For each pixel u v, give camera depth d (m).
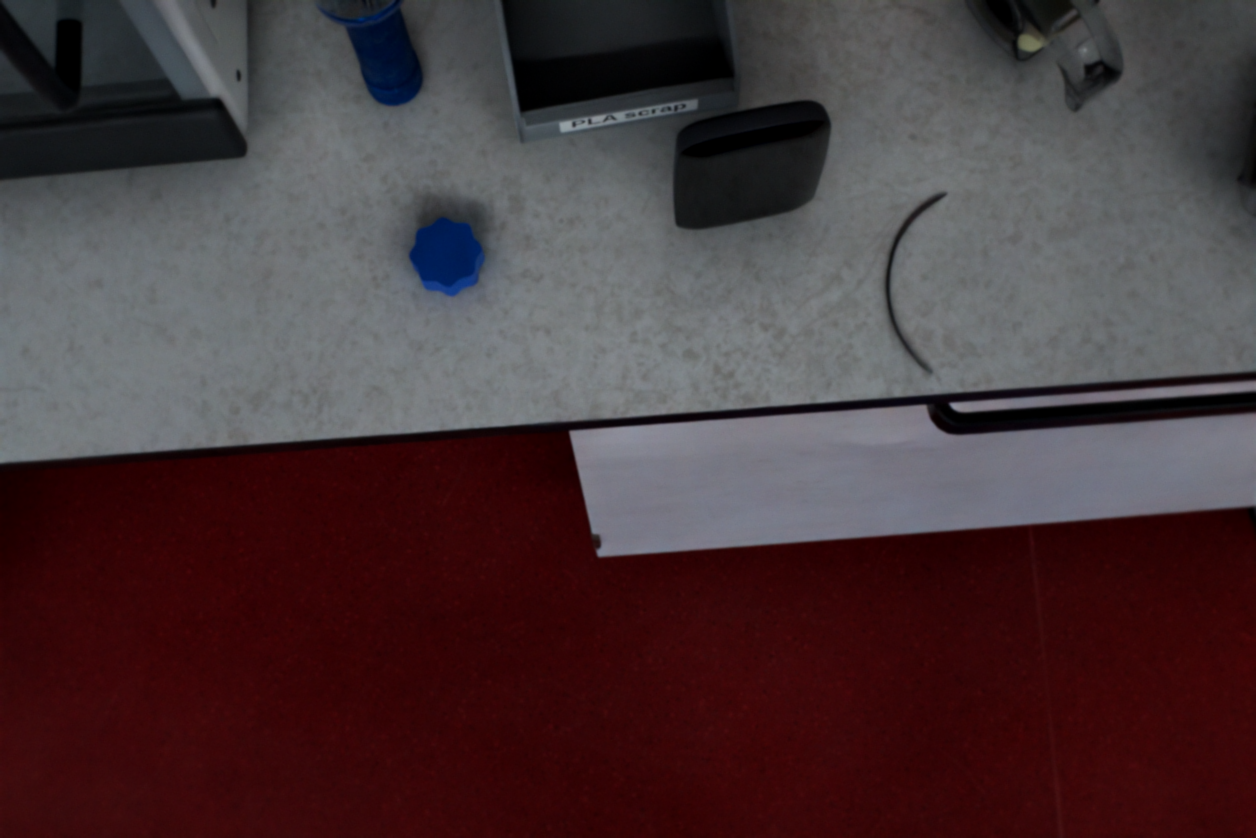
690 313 0.852
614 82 0.872
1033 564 1.724
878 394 0.842
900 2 0.881
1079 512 1.581
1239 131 0.864
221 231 0.866
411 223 0.864
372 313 0.856
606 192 0.865
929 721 1.697
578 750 1.700
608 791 1.692
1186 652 1.703
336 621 1.731
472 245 0.845
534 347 0.850
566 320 0.853
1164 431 1.239
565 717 1.707
